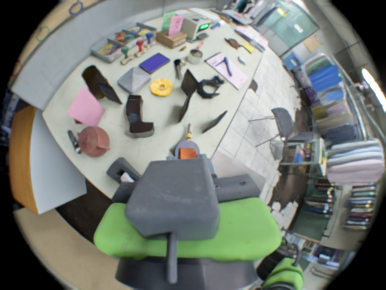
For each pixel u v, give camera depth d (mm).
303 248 2150
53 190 365
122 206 50
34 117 213
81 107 184
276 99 2039
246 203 50
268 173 1637
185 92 381
